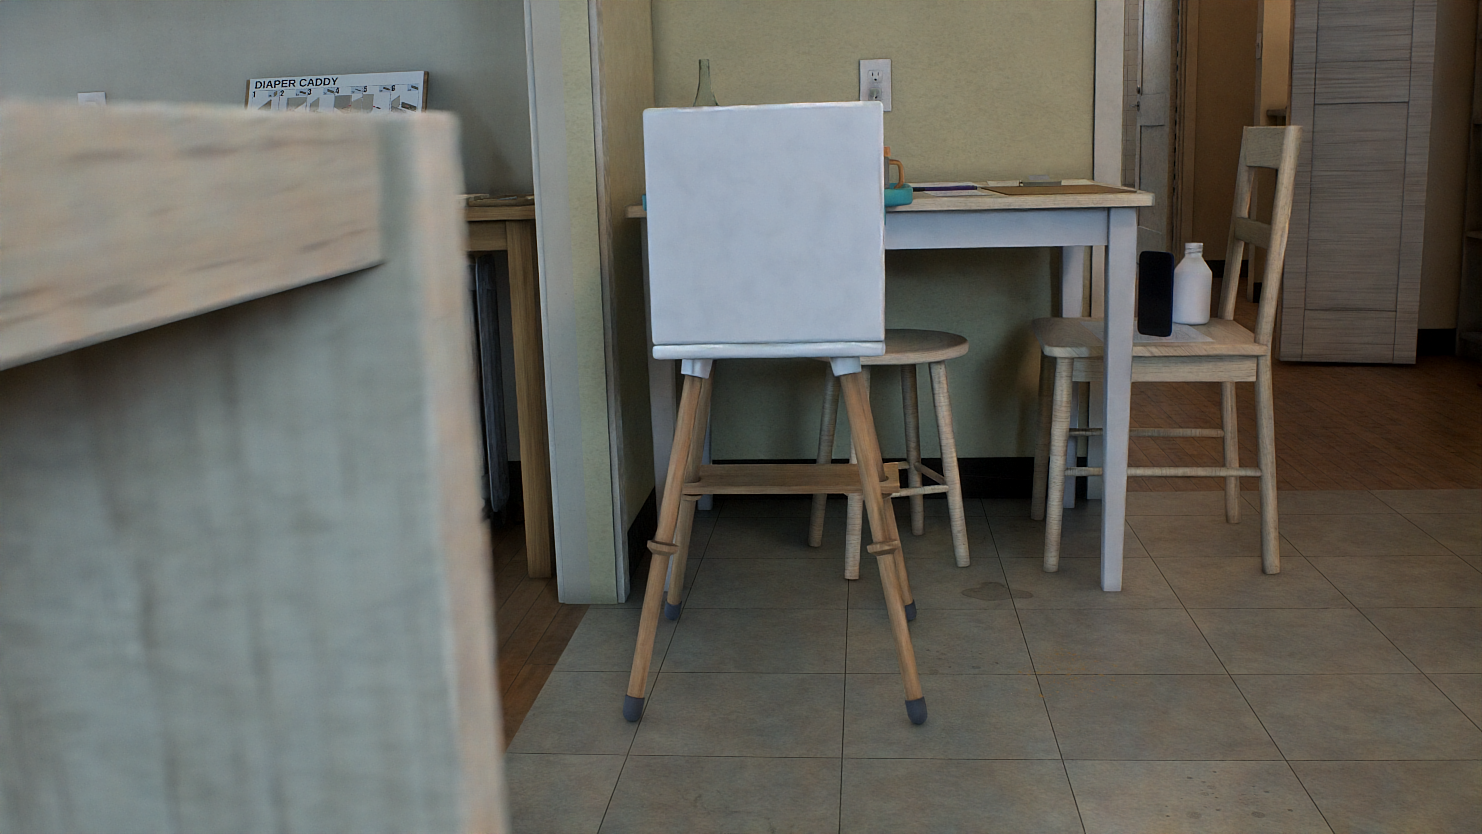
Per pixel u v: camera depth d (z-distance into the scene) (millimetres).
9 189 89
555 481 2511
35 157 91
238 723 177
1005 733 1946
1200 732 1924
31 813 183
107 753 180
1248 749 1865
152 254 107
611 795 1798
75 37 3163
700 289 1952
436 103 3118
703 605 2523
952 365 3135
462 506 176
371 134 156
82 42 3164
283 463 169
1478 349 4781
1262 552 2597
